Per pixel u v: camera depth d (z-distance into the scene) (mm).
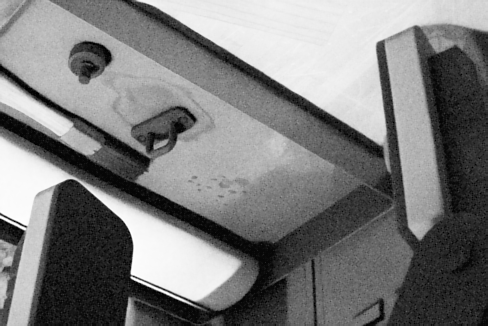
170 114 810
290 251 921
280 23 618
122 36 696
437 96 122
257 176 874
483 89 120
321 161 851
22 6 739
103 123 834
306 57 760
